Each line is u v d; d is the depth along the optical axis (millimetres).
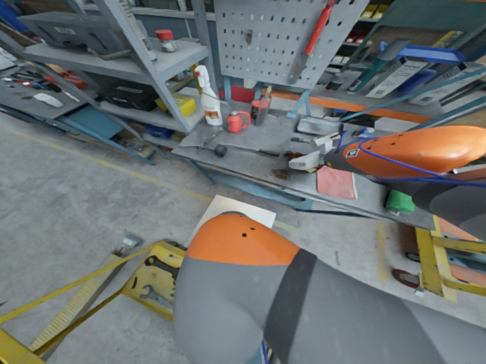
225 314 115
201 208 1221
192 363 754
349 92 582
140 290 779
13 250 1048
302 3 319
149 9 1468
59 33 425
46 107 699
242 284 111
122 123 887
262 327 92
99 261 1009
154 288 784
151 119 674
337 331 73
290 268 110
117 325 833
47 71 537
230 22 396
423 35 1228
